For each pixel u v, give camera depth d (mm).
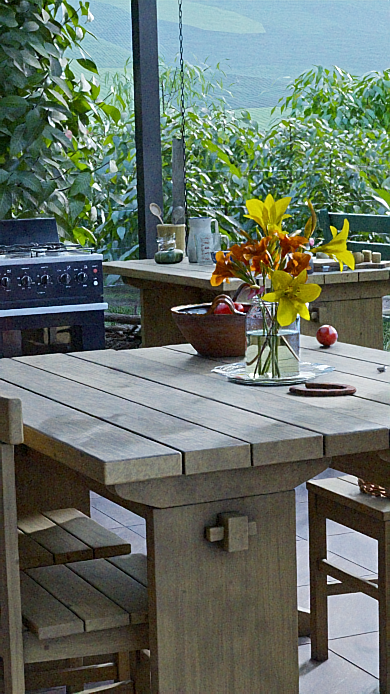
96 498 5364
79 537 3068
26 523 3199
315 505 3518
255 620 2541
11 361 3442
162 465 2311
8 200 6818
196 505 2466
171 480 2434
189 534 2466
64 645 2548
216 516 2485
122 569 2821
